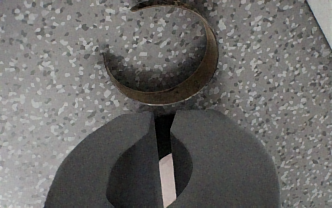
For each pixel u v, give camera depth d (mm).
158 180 256
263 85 398
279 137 425
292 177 448
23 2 323
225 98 394
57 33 338
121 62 359
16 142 364
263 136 420
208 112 244
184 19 357
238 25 370
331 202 475
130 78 366
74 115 367
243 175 192
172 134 224
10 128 358
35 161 375
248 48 380
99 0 335
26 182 380
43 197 390
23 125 360
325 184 463
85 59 351
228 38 372
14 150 366
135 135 226
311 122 427
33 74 345
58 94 357
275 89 403
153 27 354
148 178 232
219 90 390
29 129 362
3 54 334
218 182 190
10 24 327
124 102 373
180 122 235
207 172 195
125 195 217
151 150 233
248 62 386
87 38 345
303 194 461
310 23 385
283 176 445
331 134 438
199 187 189
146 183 231
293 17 379
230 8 363
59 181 198
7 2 320
